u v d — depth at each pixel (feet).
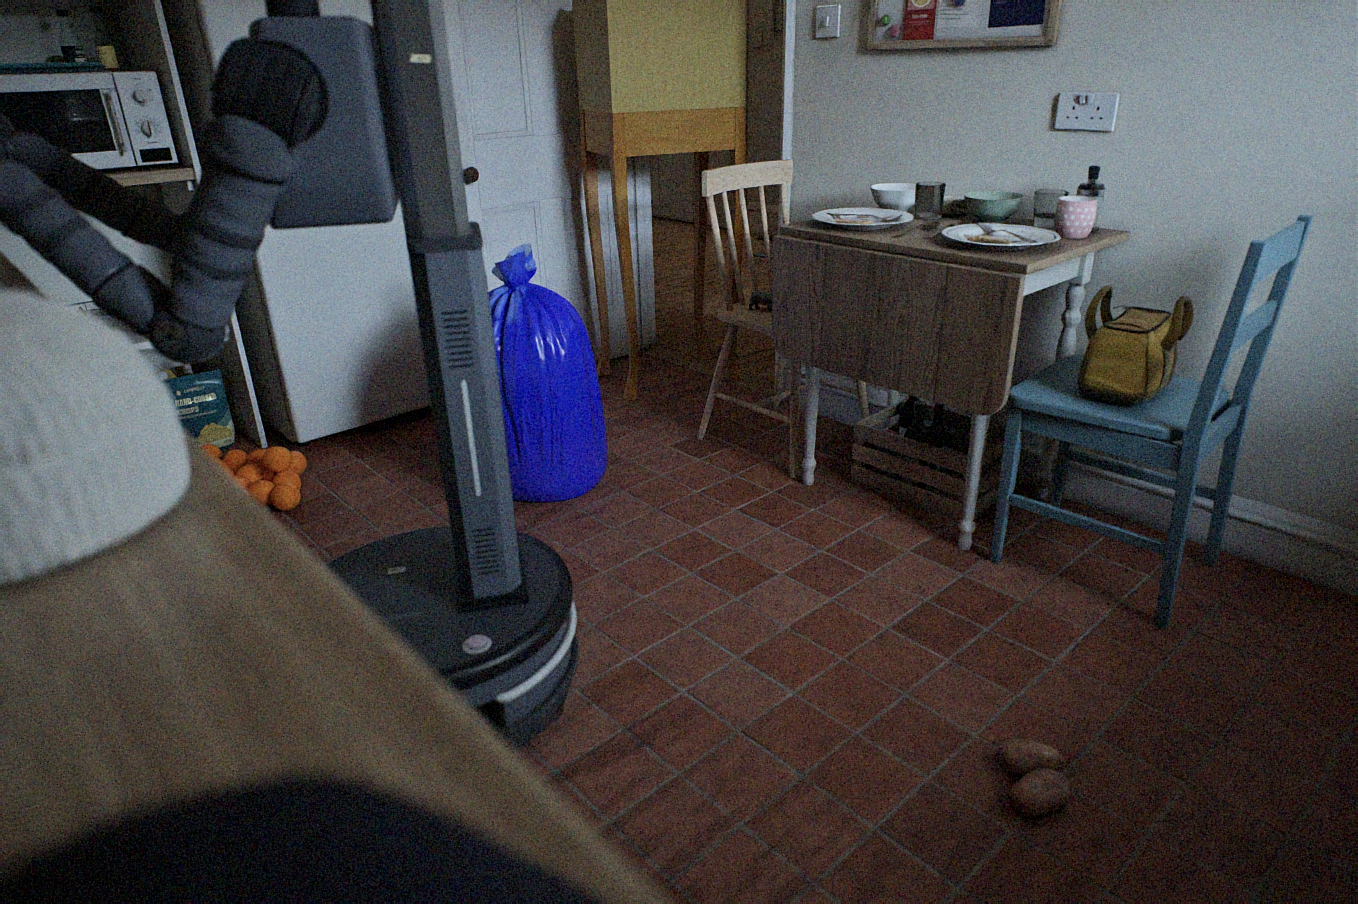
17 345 1.560
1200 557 7.111
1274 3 5.923
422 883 0.564
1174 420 5.961
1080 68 6.954
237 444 9.699
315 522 7.996
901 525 7.703
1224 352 5.422
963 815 4.771
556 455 8.007
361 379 9.493
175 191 9.091
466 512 4.932
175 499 1.834
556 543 7.563
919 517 7.825
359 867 0.555
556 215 10.690
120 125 7.905
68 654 1.381
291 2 3.894
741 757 5.204
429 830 0.629
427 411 10.478
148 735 1.209
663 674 5.921
